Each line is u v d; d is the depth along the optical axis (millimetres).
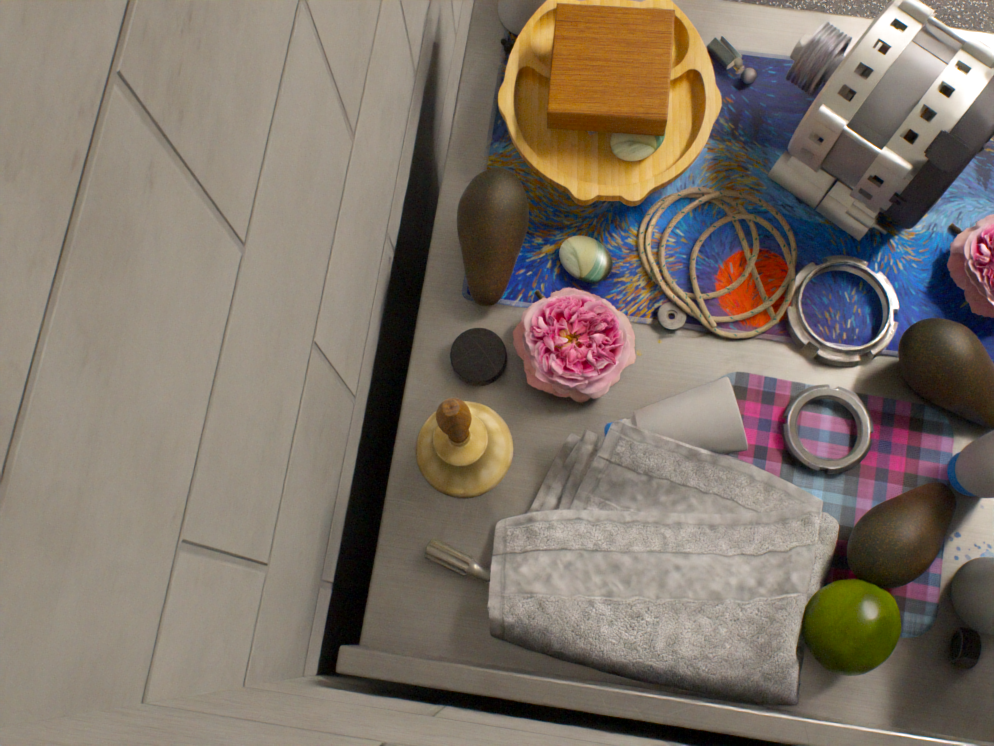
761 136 957
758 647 808
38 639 384
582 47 879
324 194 705
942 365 836
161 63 421
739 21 988
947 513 836
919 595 854
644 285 924
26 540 365
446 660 781
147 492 468
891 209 862
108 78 378
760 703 820
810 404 894
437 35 1064
